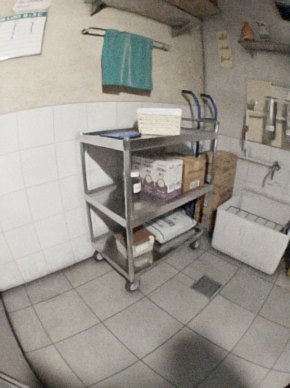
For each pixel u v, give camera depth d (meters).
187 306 0.949
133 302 0.992
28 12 0.532
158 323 0.854
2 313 0.663
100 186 1.250
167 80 1.354
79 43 0.846
